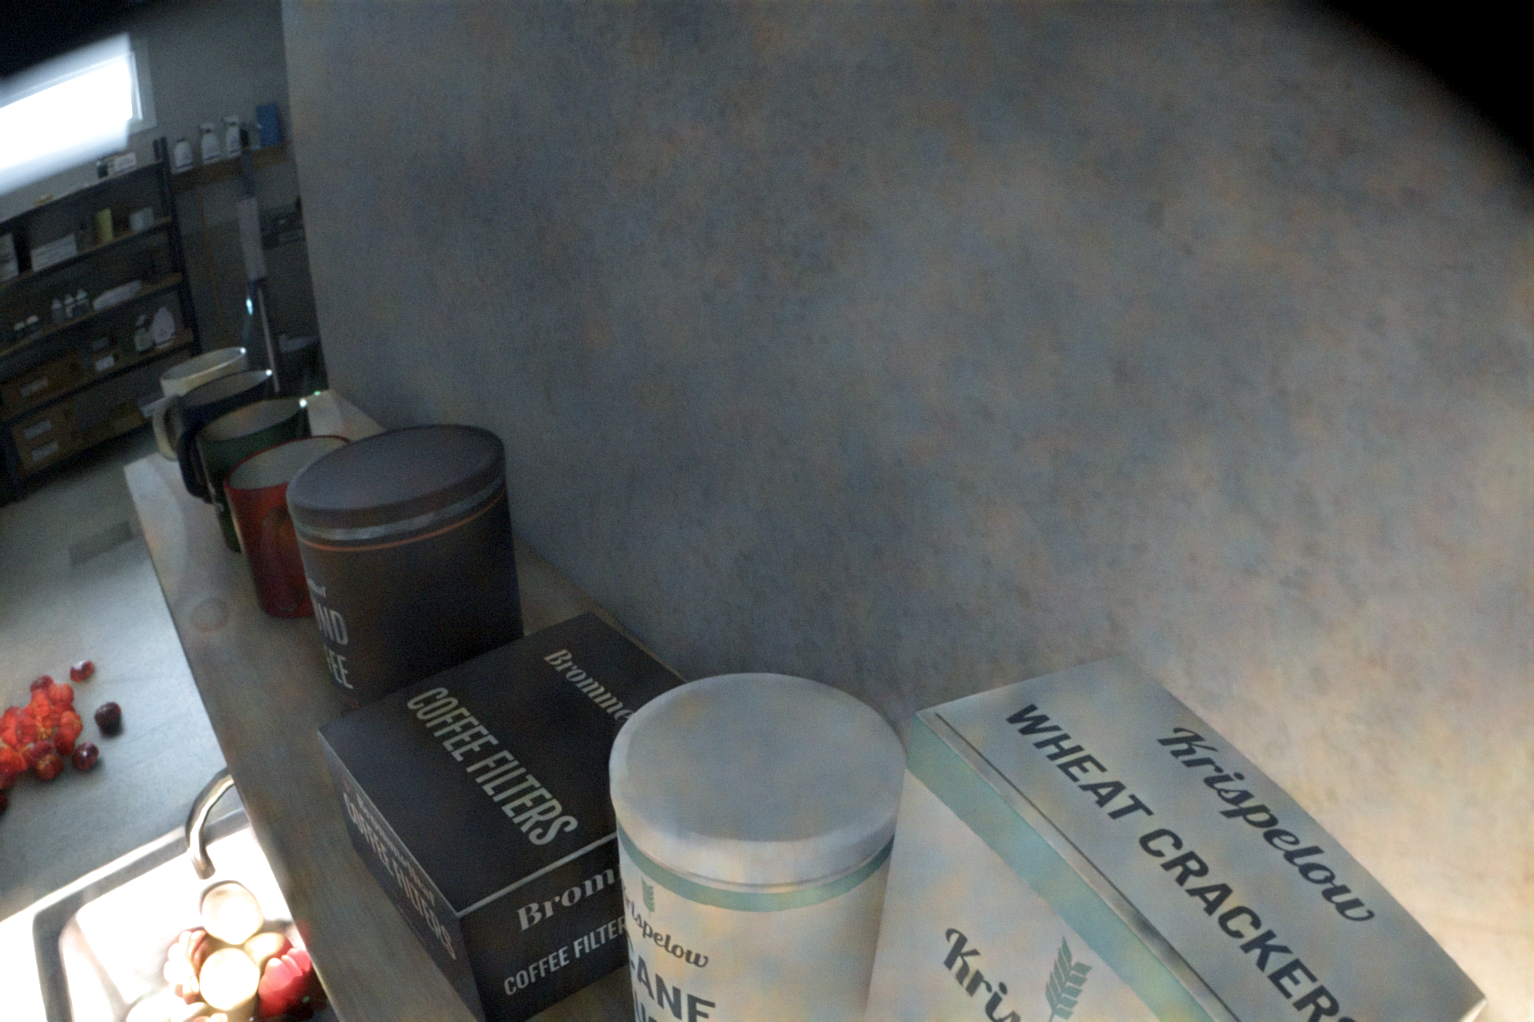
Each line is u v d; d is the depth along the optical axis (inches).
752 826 10.48
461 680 16.66
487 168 17.21
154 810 100.40
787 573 16.45
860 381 12.56
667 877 10.88
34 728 105.10
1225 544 9.28
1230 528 9.11
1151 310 8.31
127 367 160.21
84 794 102.72
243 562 25.41
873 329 11.77
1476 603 7.08
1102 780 7.72
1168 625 10.52
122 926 45.23
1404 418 6.71
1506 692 7.22
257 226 128.78
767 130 10.83
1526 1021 8.42
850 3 8.23
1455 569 7.10
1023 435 10.80
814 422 13.84
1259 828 7.47
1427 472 6.82
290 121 147.97
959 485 12.16
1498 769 7.66
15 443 166.46
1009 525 11.82
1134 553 10.40
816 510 14.93
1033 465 10.94
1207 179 6.75
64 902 43.40
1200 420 8.66
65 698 109.19
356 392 32.65
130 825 99.10
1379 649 8.29
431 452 16.76
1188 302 7.89
